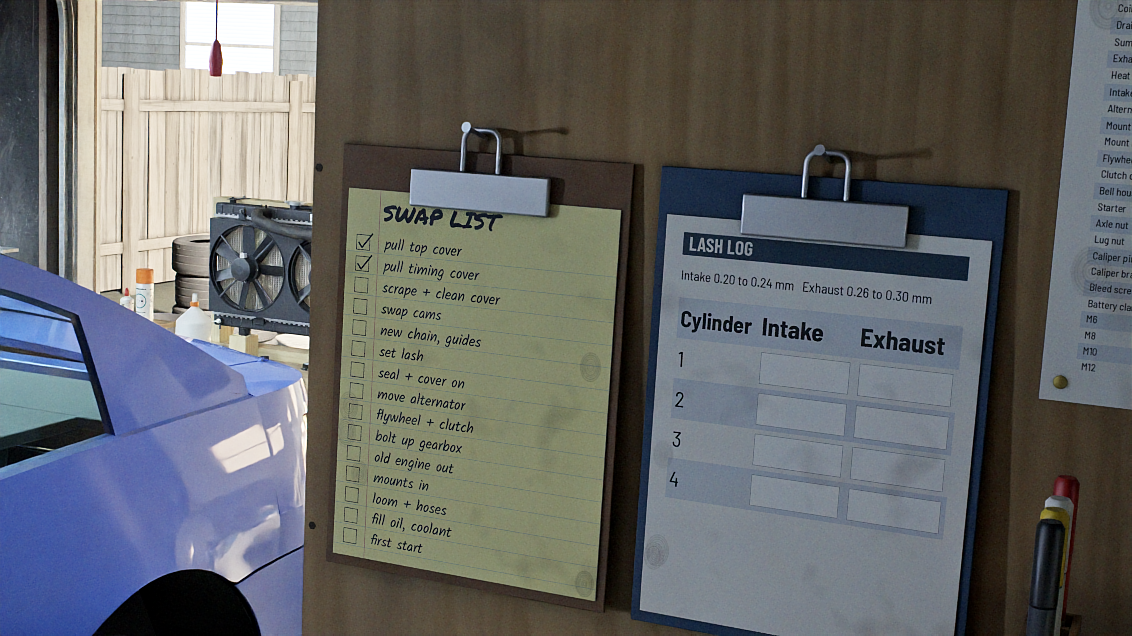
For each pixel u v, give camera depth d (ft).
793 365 3.293
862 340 3.231
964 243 3.132
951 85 3.124
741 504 3.367
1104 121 3.016
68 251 20.225
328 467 3.818
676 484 3.421
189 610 10.208
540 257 3.499
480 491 3.613
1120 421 3.076
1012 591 3.200
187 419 9.412
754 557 3.366
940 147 3.147
